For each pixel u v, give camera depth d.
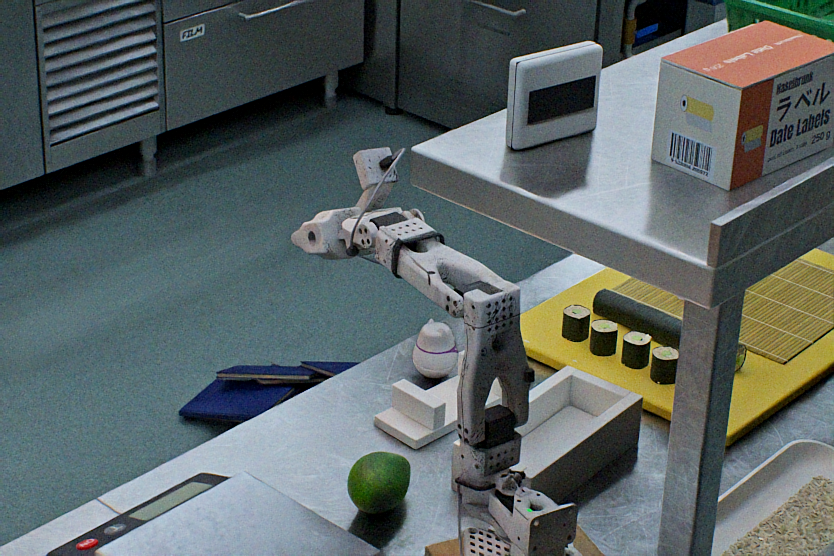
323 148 4.673
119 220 4.266
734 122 1.224
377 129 4.794
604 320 2.050
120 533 1.666
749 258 1.170
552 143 1.307
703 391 1.241
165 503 1.716
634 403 1.878
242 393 3.516
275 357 3.734
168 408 3.547
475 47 4.590
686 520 1.290
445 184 1.281
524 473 1.699
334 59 4.760
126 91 4.289
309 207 4.363
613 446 1.870
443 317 3.907
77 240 4.168
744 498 1.817
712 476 1.281
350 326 3.858
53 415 3.510
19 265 4.050
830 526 1.773
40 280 3.991
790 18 1.390
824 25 1.373
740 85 1.214
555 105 1.292
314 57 4.700
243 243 4.183
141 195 4.389
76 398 3.568
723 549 1.749
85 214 4.288
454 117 4.719
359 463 1.766
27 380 3.621
